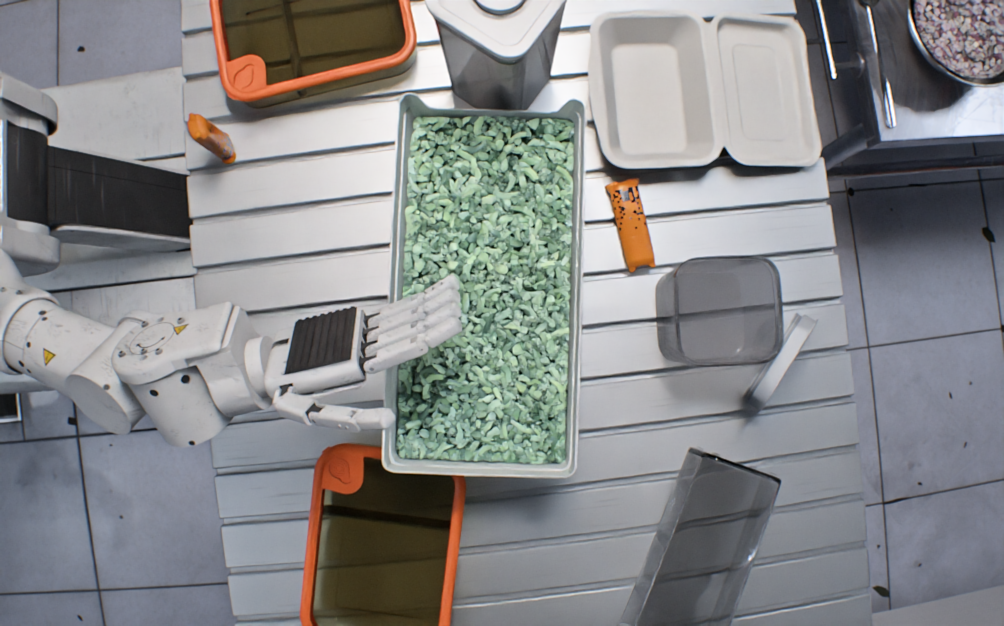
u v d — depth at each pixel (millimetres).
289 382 643
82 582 1561
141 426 1580
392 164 888
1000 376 1605
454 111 784
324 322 687
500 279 785
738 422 878
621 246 886
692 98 877
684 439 876
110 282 1218
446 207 783
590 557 868
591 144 892
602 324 894
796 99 896
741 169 892
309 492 869
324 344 658
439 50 895
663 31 877
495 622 863
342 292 880
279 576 863
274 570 871
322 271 881
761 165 893
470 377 773
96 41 1620
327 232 883
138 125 1229
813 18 1640
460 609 864
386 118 891
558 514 870
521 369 777
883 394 1600
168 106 1231
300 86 834
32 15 1622
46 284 1216
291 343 673
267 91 832
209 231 882
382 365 643
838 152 1215
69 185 952
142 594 1561
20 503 1567
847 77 1634
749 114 880
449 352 773
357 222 884
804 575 869
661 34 882
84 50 1619
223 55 834
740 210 902
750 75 884
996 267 1617
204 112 889
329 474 813
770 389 778
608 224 899
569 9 900
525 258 783
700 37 857
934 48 976
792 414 879
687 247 887
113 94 1231
